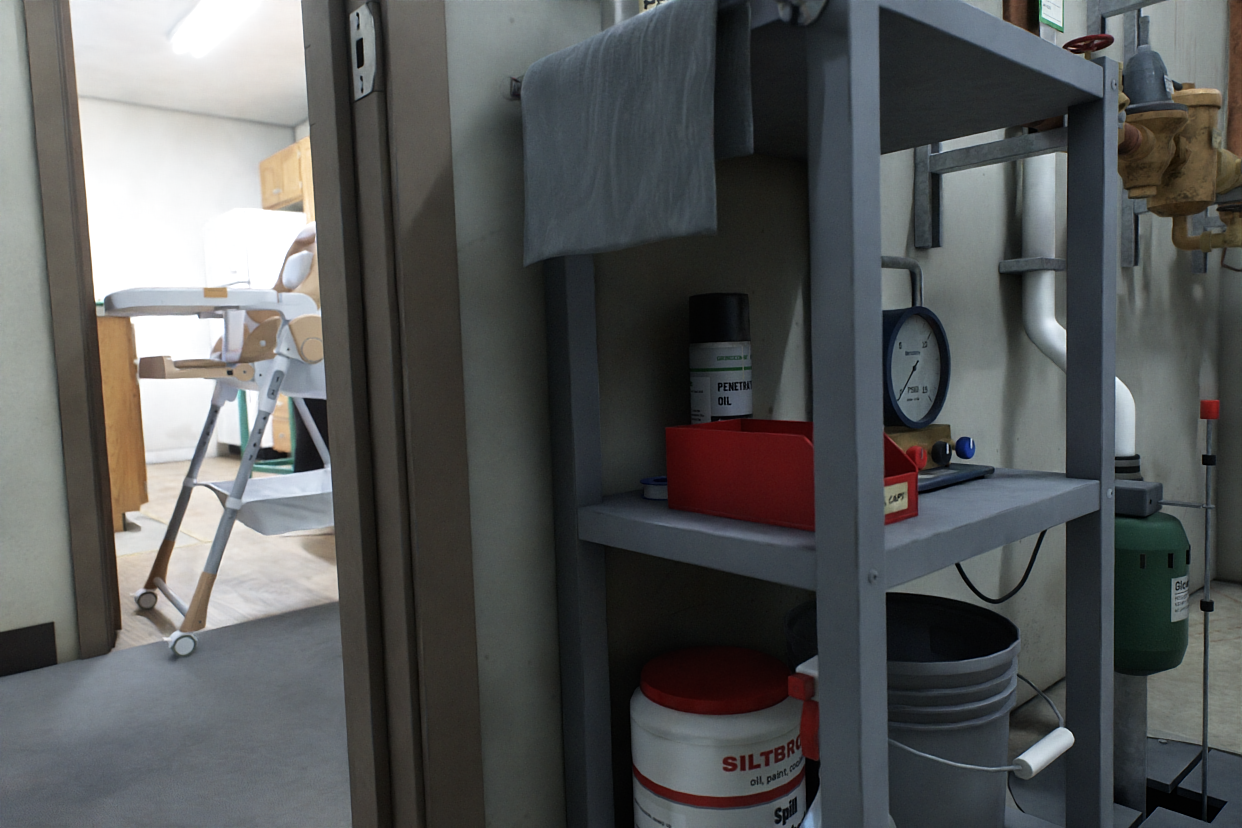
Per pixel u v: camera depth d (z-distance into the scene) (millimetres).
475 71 770
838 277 579
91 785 1402
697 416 898
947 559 670
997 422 1452
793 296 1080
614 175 646
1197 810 1385
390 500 748
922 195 1248
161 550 2422
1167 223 1960
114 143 5810
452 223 747
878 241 589
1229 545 2268
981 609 955
